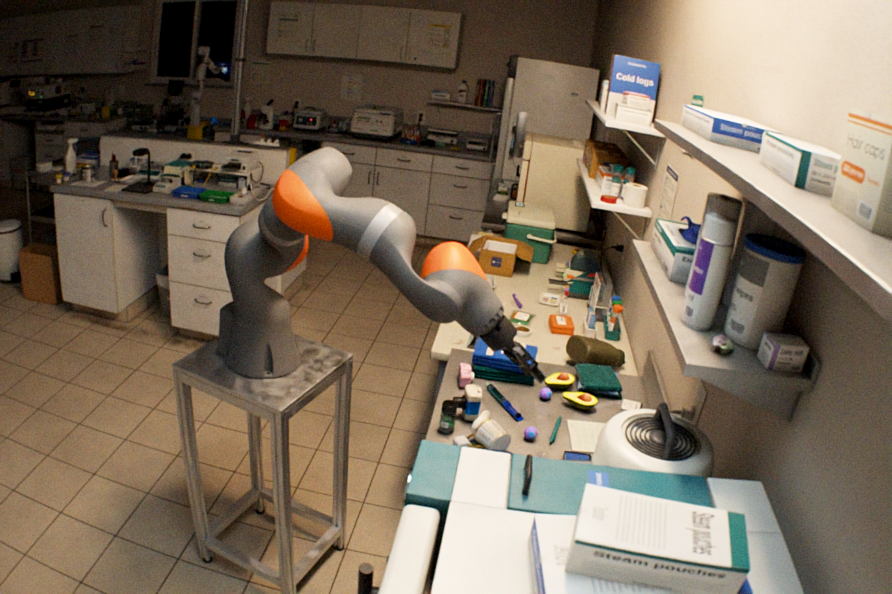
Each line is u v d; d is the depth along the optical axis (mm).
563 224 3538
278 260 1746
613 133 3644
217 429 2951
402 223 1386
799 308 995
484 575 715
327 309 4384
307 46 5570
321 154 1433
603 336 2426
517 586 701
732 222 957
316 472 2778
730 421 1234
